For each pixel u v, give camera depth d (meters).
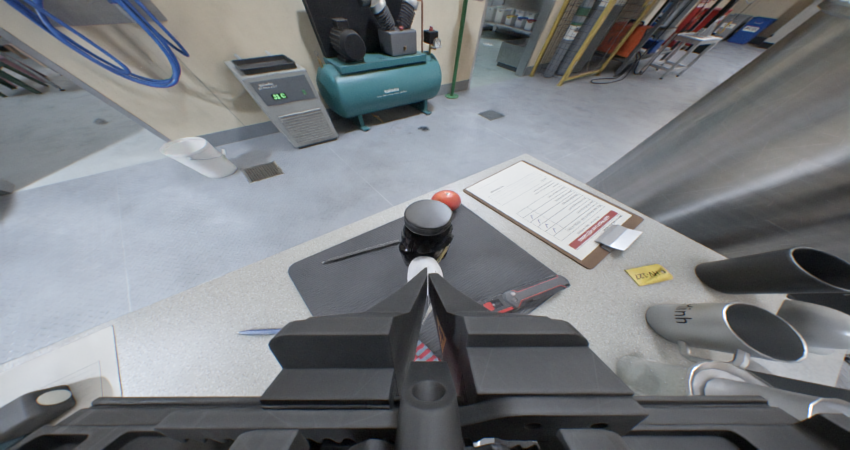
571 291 0.312
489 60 3.112
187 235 1.154
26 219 1.182
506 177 0.457
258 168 1.516
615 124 2.065
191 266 1.048
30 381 0.230
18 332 0.855
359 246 0.341
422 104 1.996
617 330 0.282
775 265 0.258
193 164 1.274
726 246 0.444
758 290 0.281
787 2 3.808
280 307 0.285
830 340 0.657
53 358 0.243
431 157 1.648
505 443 0.195
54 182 1.358
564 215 0.397
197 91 1.332
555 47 2.621
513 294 0.278
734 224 0.412
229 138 1.641
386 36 1.414
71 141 1.622
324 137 1.662
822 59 0.299
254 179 1.539
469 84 2.415
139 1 0.954
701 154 0.423
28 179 1.367
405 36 1.432
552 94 2.448
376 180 1.469
